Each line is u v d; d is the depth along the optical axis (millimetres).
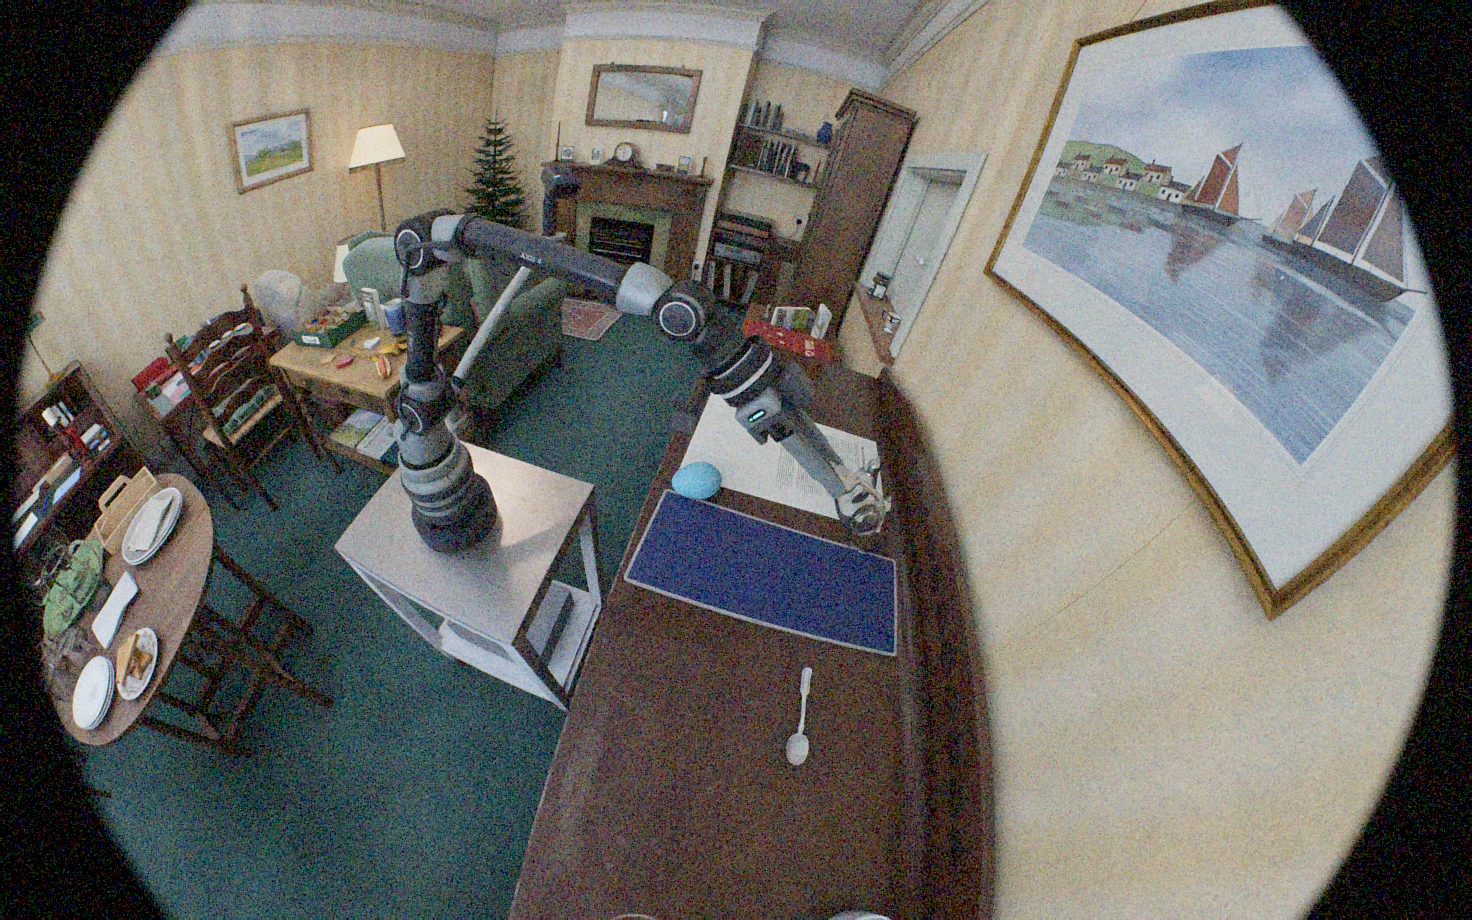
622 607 485
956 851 275
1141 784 157
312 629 897
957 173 790
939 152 922
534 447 1832
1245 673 111
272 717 622
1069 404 400
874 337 1193
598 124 2296
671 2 1519
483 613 563
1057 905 151
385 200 1874
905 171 1225
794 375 339
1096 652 273
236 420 841
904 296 1371
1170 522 227
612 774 340
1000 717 370
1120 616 259
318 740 673
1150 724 179
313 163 1102
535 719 1034
